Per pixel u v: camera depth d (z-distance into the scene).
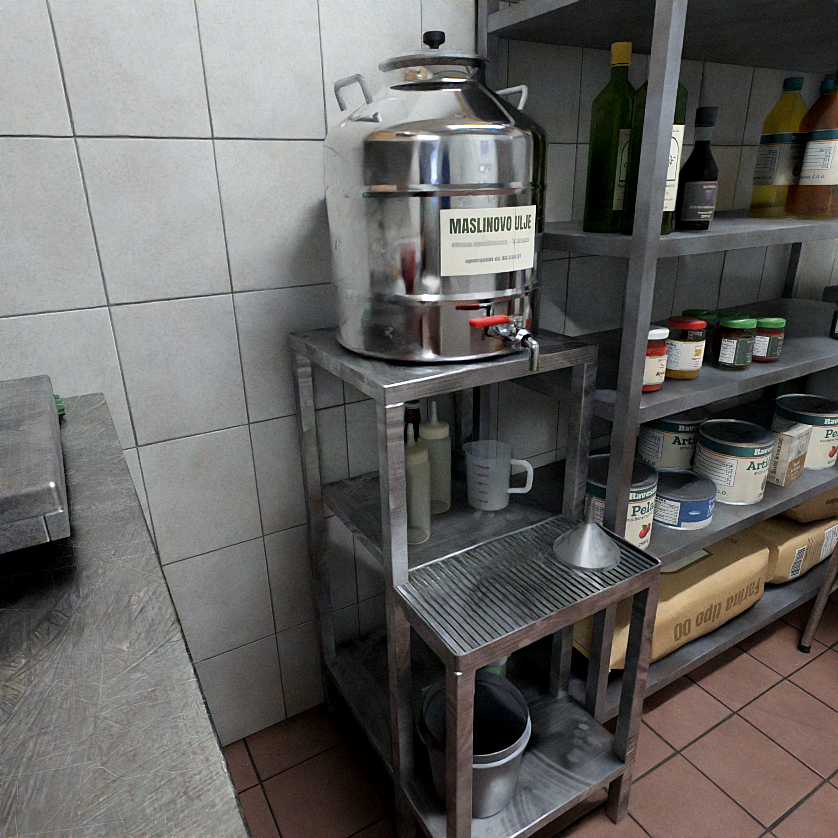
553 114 1.325
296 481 1.275
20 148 0.882
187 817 0.322
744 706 1.463
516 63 1.243
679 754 1.344
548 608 0.905
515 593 0.937
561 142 1.359
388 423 0.859
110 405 1.047
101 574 0.527
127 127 0.940
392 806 1.248
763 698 1.482
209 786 0.339
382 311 0.913
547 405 1.584
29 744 0.367
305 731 1.422
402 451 0.886
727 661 1.597
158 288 1.030
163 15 0.920
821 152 1.208
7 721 0.383
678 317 1.190
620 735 1.135
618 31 1.157
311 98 1.063
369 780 1.302
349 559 1.407
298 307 1.164
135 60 0.919
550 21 1.072
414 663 1.391
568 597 0.925
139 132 0.949
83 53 0.886
